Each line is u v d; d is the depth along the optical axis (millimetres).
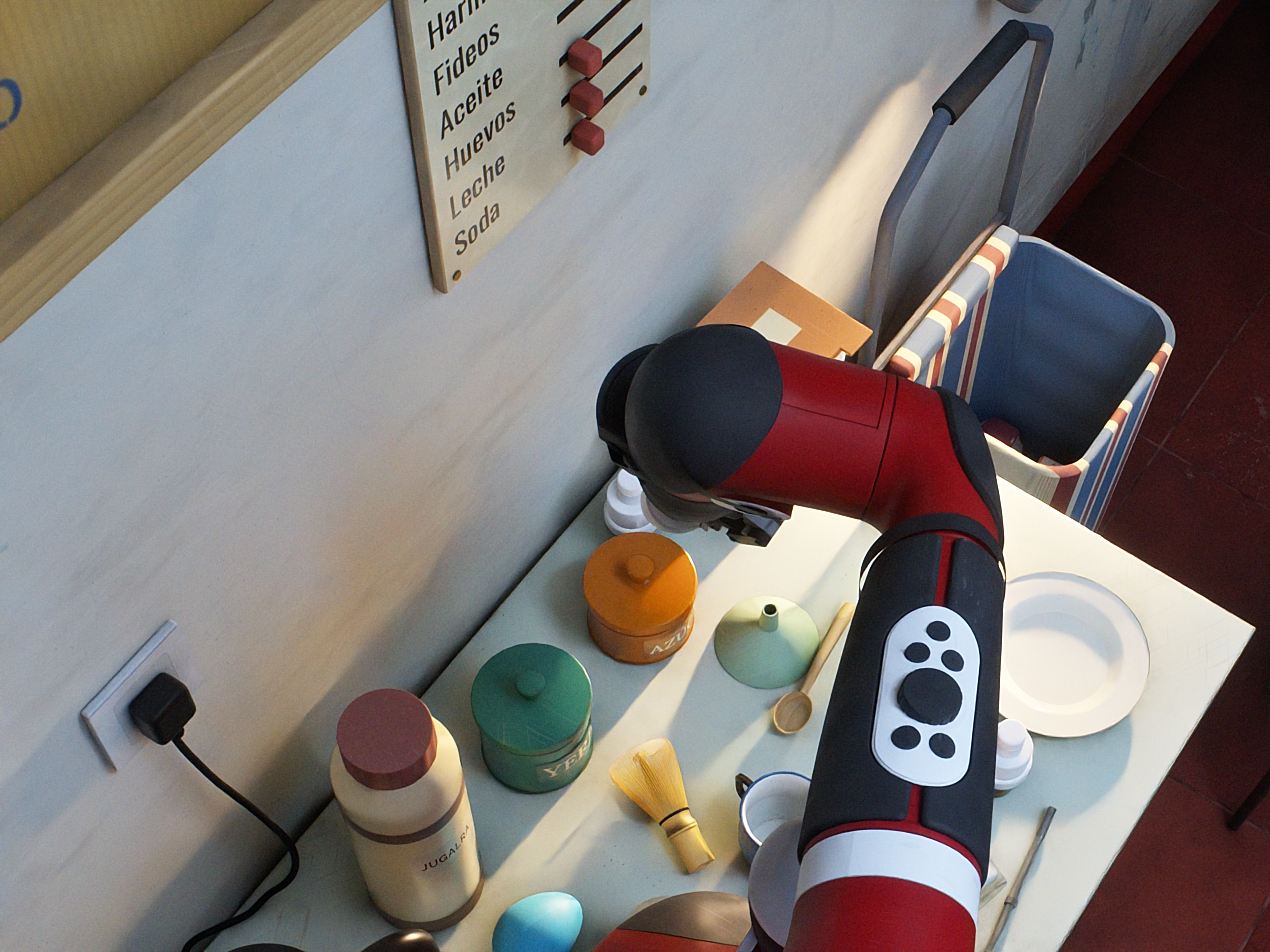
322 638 1525
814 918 929
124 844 1406
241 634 1403
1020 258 2283
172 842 1473
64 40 539
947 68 2164
